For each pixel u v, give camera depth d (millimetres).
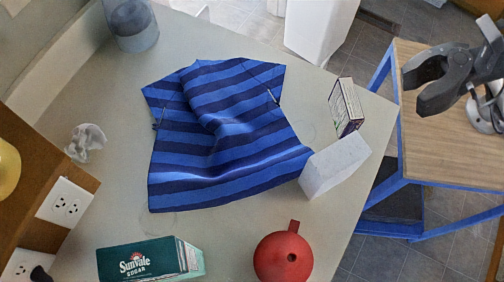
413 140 605
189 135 533
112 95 573
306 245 451
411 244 1324
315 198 494
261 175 471
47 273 432
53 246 432
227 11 1911
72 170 413
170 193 475
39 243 396
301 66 601
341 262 1298
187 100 549
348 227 474
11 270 342
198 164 512
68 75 579
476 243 1311
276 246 430
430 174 574
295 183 504
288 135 534
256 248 458
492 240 1312
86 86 582
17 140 385
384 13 1940
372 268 1284
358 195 496
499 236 1291
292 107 563
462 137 609
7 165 334
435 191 1429
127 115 554
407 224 1218
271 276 422
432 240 1328
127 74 593
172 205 469
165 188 478
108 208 483
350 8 1427
